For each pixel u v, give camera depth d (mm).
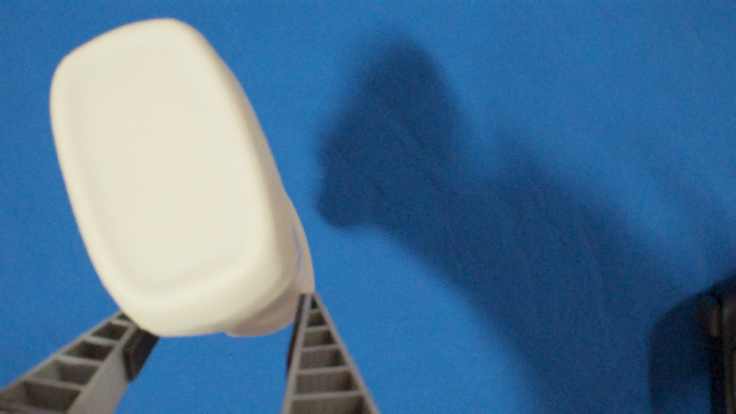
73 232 392
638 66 382
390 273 394
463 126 386
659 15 379
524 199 390
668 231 391
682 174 388
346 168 388
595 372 400
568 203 390
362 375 400
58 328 398
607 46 381
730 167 387
